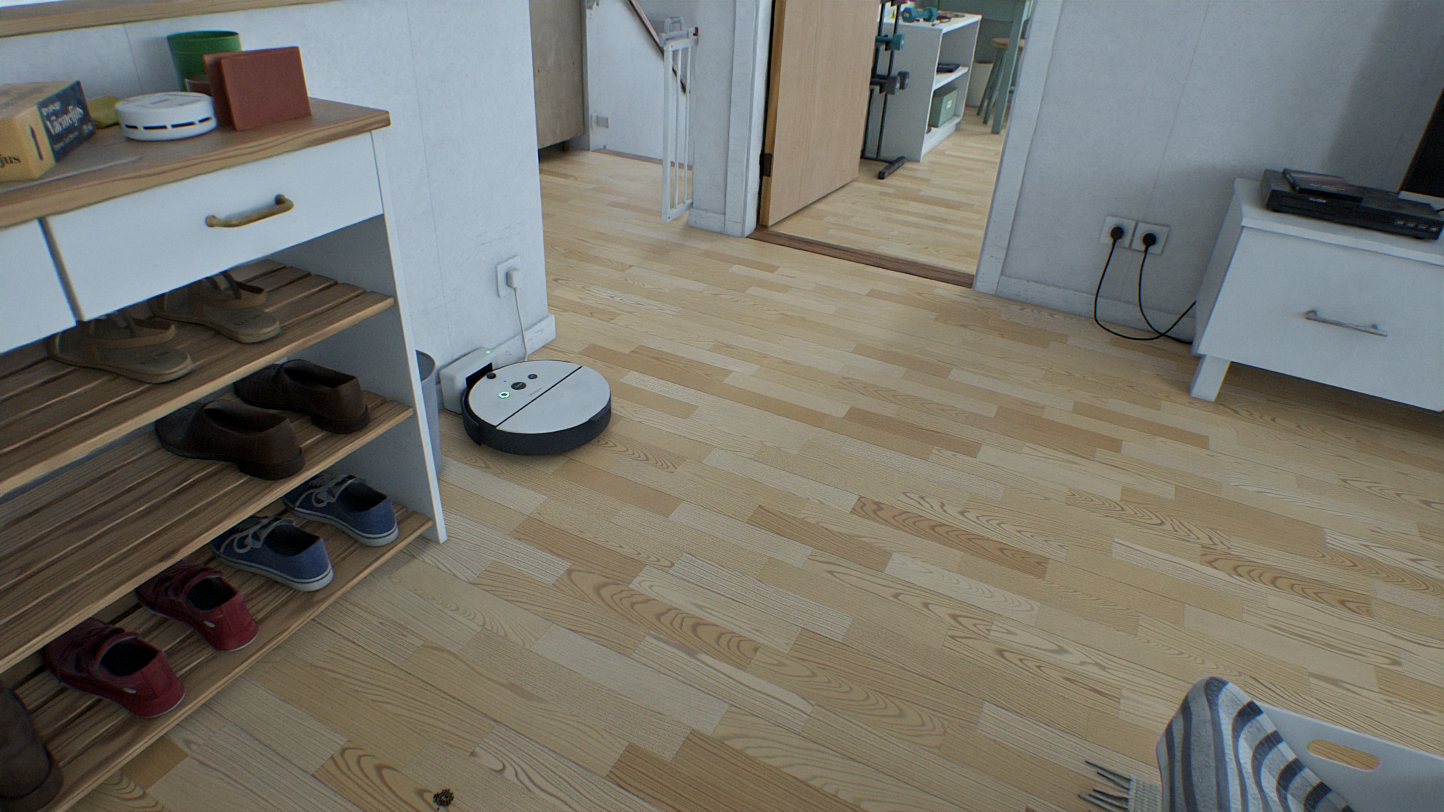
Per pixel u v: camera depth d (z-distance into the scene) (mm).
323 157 1064
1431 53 1873
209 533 1076
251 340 1102
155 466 1189
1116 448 1900
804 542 1570
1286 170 1980
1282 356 1945
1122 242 2388
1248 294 1921
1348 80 1975
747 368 2147
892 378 2137
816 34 2919
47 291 813
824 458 1812
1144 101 2210
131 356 1031
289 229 1049
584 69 3724
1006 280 2601
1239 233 1890
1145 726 1234
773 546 1556
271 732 1156
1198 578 1527
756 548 1549
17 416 936
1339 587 1518
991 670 1319
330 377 1335
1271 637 1402
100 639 1096
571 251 2795
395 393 1369
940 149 4275
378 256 1234
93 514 1091
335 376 1324
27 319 803
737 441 1854
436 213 1736
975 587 1484
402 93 1566
